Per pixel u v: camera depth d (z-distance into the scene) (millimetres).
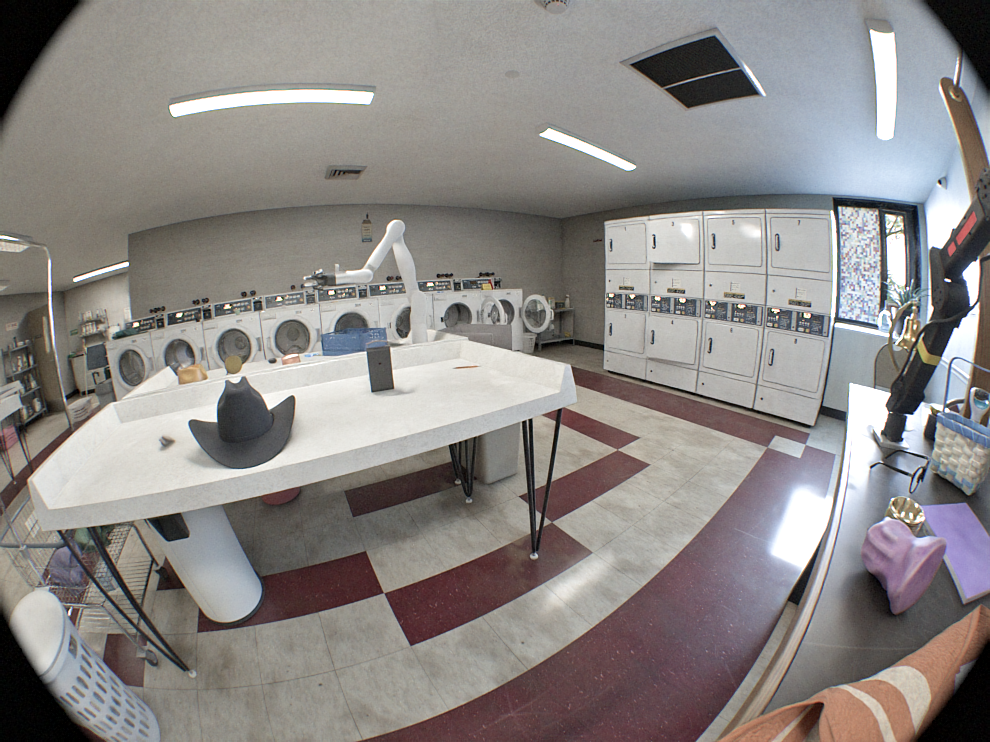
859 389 740
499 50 1225
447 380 1318
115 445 596
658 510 1666
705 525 1474
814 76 776
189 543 737
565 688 761
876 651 87
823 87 818
